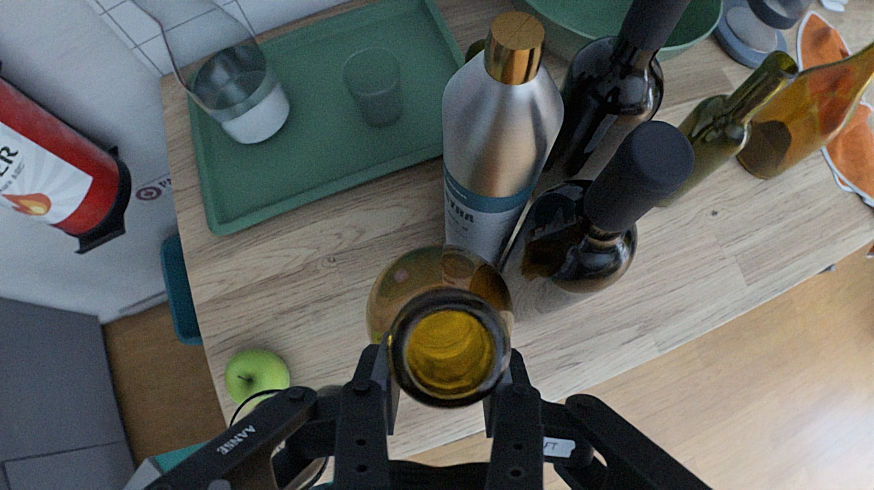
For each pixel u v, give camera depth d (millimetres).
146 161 727
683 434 1284
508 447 98
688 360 1332
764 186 504
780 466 1243
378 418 107
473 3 567
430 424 456
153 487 81
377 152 516
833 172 507
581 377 463
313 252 497
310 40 552
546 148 208
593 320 475
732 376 1316
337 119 527
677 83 536
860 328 1329
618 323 474
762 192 503
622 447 103
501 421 108
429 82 535
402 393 463
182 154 528
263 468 103
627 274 484
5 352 848
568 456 121
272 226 504
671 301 477
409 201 507
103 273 1049
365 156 515
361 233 500
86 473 982
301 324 480
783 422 1275
